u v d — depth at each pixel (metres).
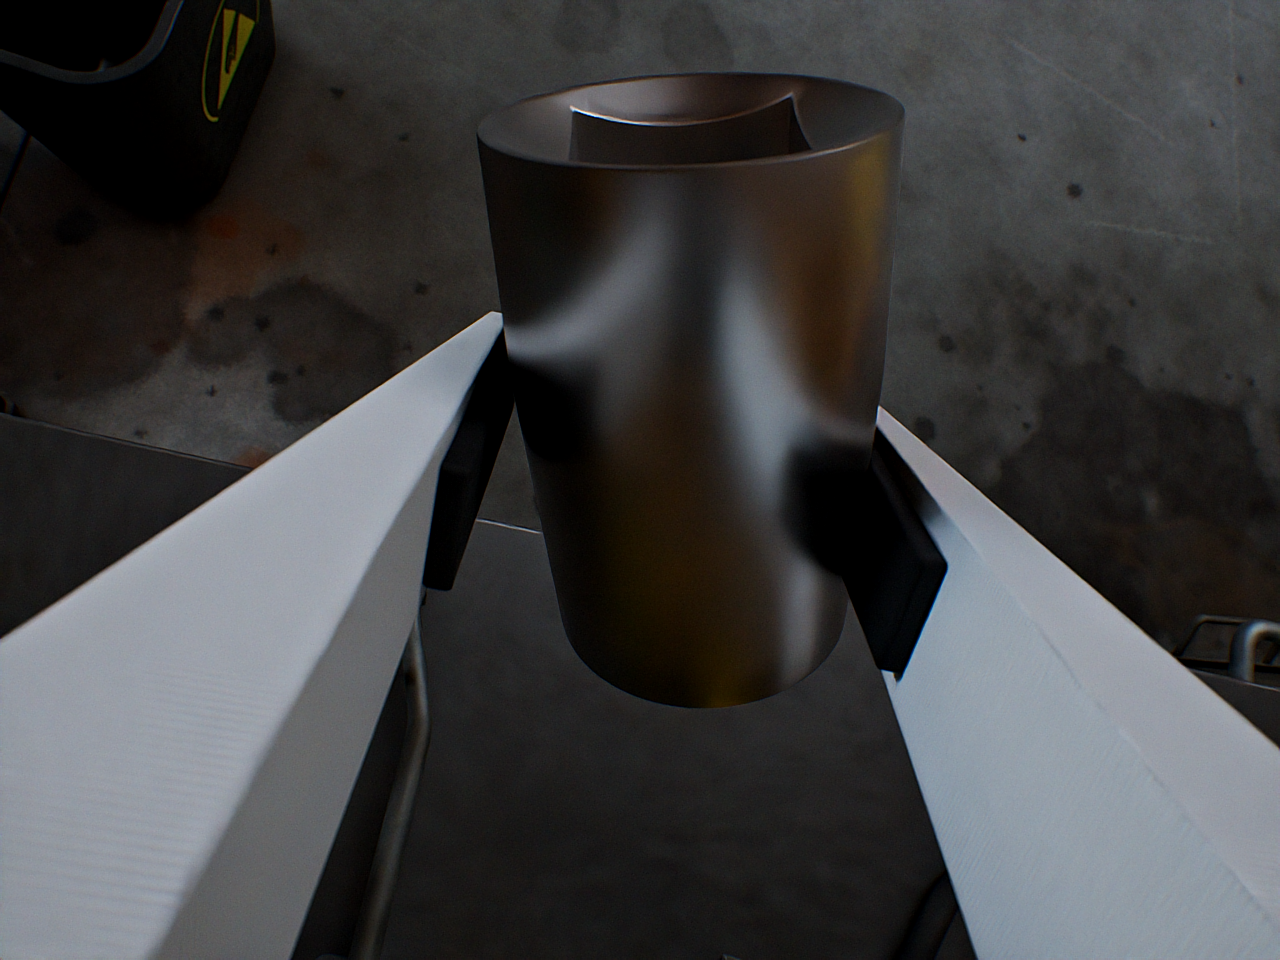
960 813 0.051
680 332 0.055
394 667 0.053
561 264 0.055
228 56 0.976
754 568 0.066
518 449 1.155
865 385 0.063
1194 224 1.519
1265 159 1.590
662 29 1.327
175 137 0.918
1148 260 1.479
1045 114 1.482
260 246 1.121
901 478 0.069
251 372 1.089
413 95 1.209
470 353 0.070
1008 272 1.403
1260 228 1.555
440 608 0.259
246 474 0.252
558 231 0.054
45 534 0.237
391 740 0.249
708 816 0.267
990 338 1.371
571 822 0.257
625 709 0.267
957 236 1.391
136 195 1.094
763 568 0.066
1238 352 1.490
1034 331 1.394
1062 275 1.428
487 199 0.060
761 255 0.053
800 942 0.267
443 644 0.257
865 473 0.070
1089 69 1.525
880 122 0.058
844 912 0.272
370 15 1.215
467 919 0.245
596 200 0.052
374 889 0.228
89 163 0.997
